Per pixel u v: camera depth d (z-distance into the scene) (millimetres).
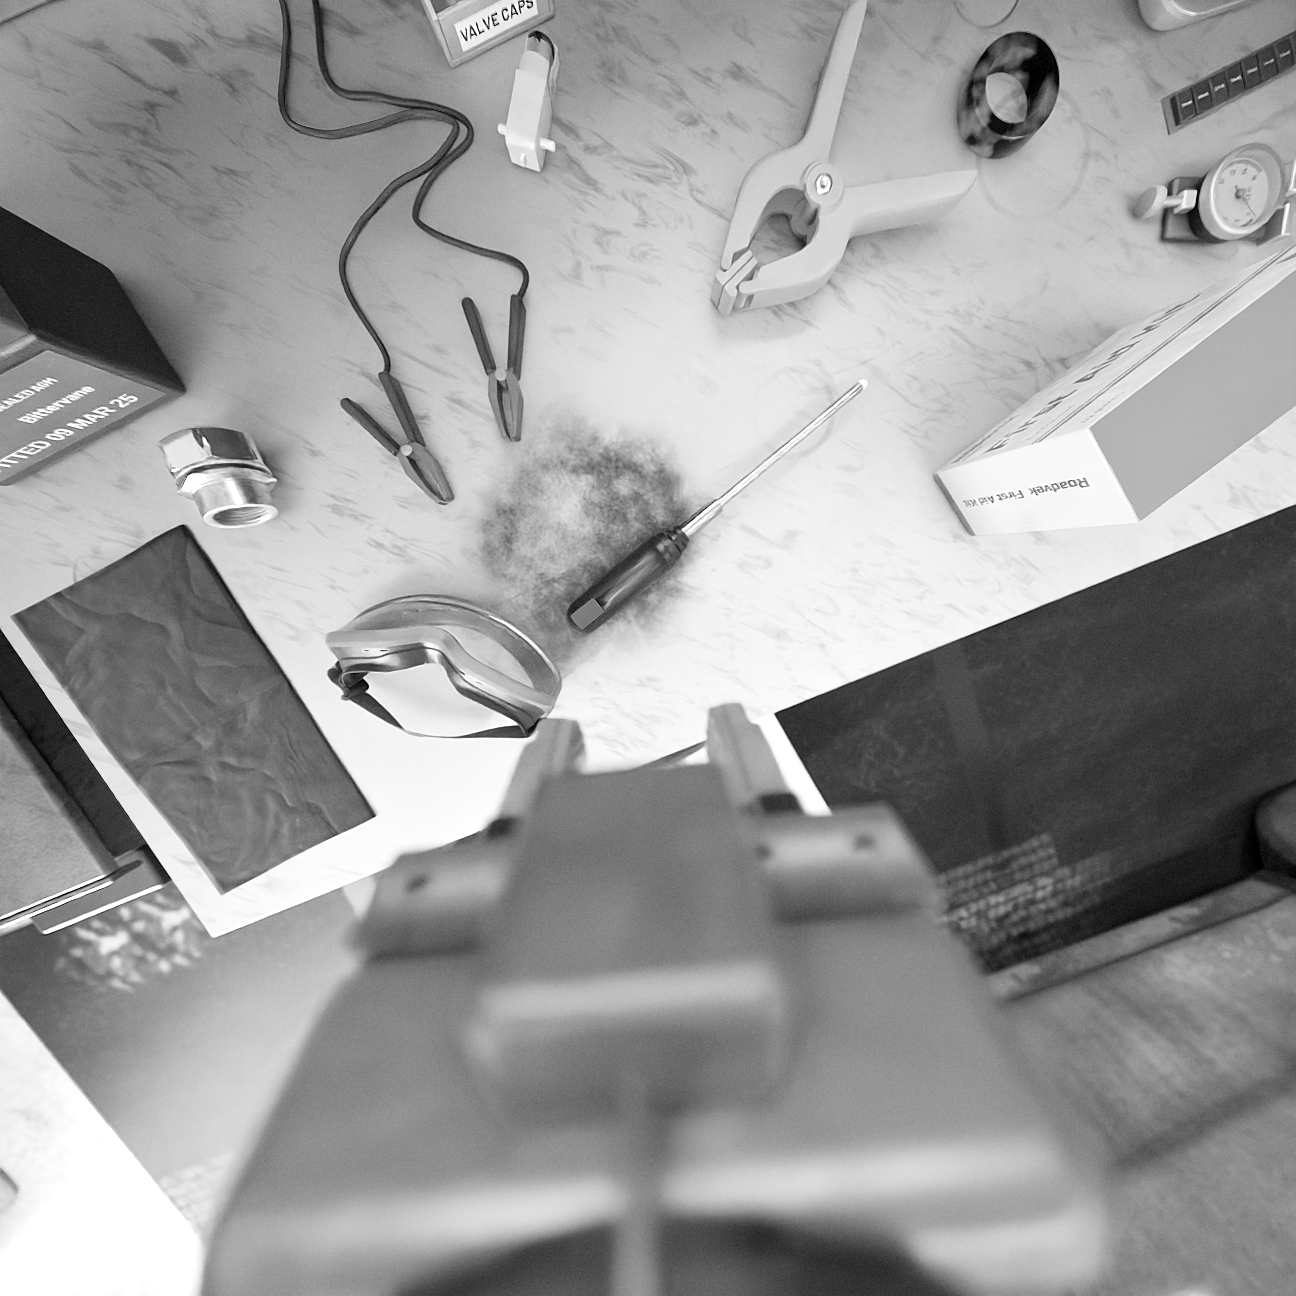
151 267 310
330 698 367
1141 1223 792
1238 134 329
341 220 311
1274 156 313
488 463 342
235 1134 1469
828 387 345
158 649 351
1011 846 1429
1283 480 375
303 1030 1416
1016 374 350
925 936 66
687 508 354
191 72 293
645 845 58
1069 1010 1115
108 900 439
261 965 1370
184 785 369
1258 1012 996
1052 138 324
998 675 1329
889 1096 51
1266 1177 789
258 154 302
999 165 325
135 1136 1451
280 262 313
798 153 289
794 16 304
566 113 307
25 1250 1510
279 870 390
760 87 310
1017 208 331
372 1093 54
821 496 359
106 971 1348
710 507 334
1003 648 1315
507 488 345
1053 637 1317
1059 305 343
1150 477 242
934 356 345
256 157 302
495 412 322
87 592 340
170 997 1373
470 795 387
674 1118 50
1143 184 332
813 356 341
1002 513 324
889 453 356
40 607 341
